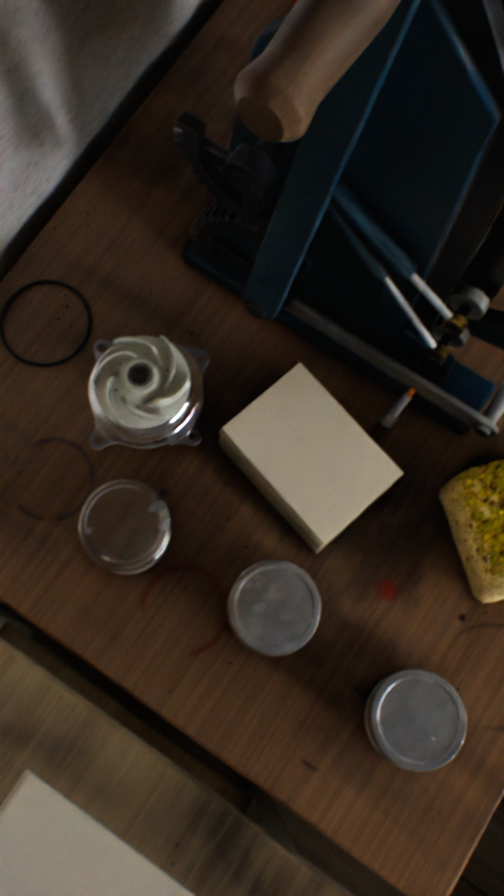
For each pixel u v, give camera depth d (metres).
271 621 0.787
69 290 0.921
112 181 0.954
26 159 0.878
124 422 0.796
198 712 0.815
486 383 0.880
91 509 0.811
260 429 0.822
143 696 0.818
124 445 0.879
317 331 0.891
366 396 0.896
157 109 0.977
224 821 0.698
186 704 0.817
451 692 0.773
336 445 0.819
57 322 0.911
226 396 0.894
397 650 0.832
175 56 1.036
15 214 0.917
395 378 0.844
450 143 0.574
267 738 0.810
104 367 0.804
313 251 0.799
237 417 0.825
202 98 0.981
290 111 0.304
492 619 0.841
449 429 0.888
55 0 0.779
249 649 0.830
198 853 0.692
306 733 0.812
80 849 0.692
